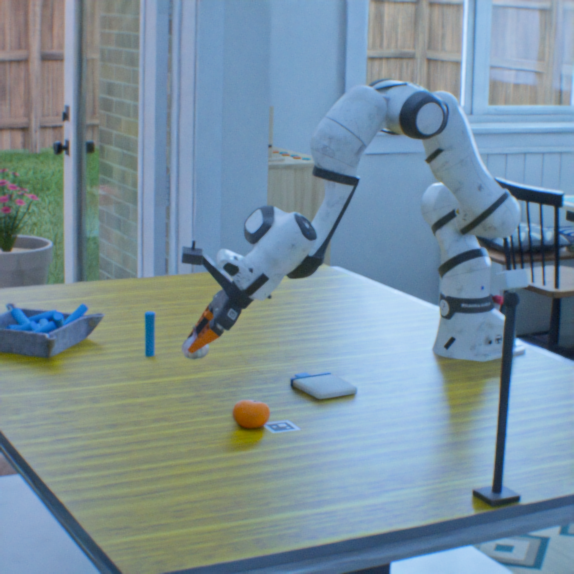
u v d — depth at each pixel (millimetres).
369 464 2305
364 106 2687
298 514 2074
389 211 5943
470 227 2915
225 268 2619
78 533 2020
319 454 2349
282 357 2964
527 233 5818
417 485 2209
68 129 5377
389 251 5989
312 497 2146
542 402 2678
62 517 2146
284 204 4736
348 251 5889
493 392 2740
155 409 2573
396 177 5922
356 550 2008
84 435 2408
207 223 4414
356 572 2723
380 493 2170
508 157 6150
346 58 5653
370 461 2320
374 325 3269
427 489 2192
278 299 3514
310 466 2288
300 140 5658
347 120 2681
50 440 2374
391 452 2368
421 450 2381
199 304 3436
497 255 5783
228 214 4465
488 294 2999
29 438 2380
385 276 6008
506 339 2086
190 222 4417
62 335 2950
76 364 2861
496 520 2114
